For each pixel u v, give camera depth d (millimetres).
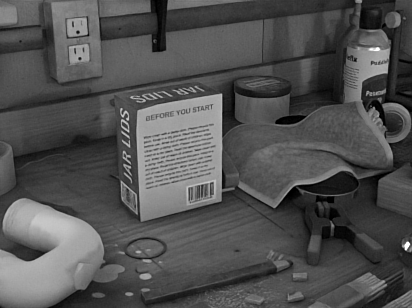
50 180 879
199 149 774
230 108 1148
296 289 640
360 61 1013
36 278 586
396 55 1154
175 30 1057
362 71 1017
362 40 1006
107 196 833
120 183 798
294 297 621
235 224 763
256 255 699
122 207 804
